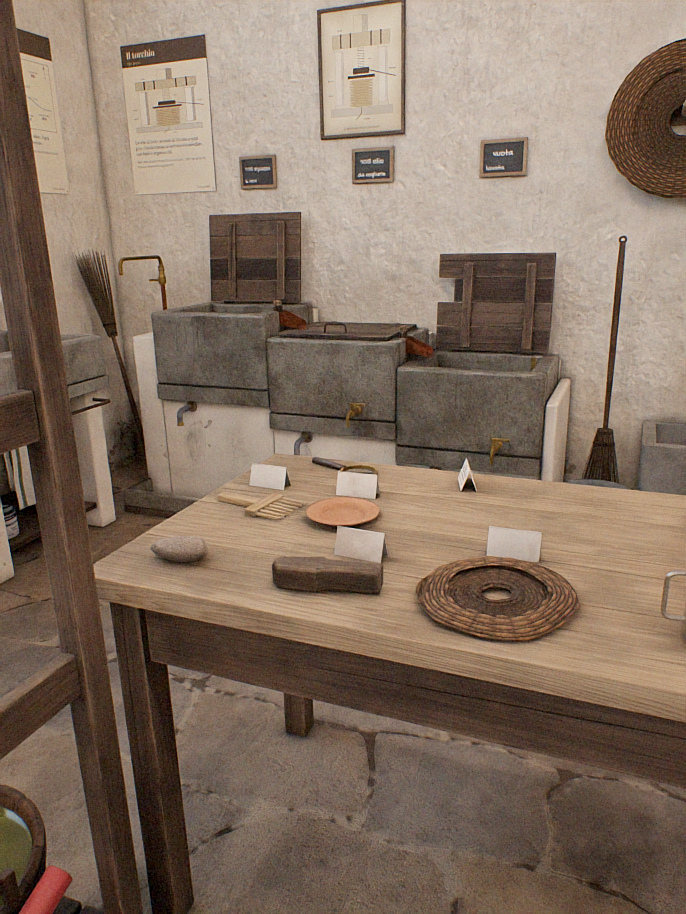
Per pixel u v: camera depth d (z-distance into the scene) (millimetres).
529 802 1656
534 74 2918
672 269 2937
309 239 3491
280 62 3293
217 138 3519
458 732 1008
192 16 3386
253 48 3321
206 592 1077
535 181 3034
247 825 1612
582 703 922
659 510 1350
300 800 1677
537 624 946
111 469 4100
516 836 1564
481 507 1384
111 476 3993
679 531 1255
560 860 1501
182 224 3732
